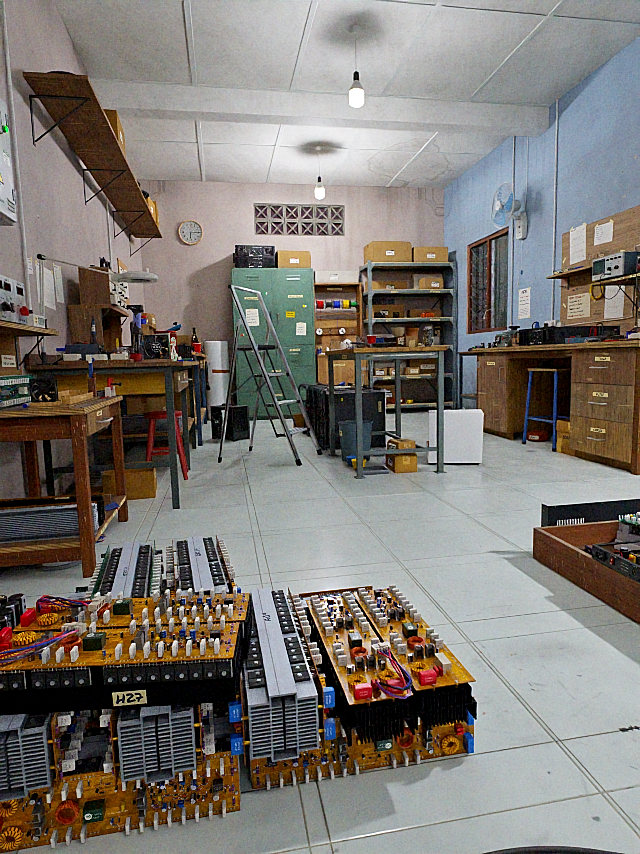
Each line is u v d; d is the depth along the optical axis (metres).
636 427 3.342
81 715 0.998
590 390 3.735
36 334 2.446
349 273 7.346
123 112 4.639
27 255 2.783
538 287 5.522
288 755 0.901
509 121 5.153
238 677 0.911
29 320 2.252
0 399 1.926
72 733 0.935
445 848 0.856
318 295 7.515
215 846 0.871
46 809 0.874
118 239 5.429
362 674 1.003
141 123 5.333
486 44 4.139
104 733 0.979
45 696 0.848
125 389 2.886
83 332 3.471
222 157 6.280
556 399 4.234
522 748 1.068
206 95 4.657
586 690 1.245
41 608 1.021
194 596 1.085
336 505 2.871
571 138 4.907
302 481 3.457
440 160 6.572
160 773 0.869
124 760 0.846
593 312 4.702
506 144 5.989
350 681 0.964
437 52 4.229
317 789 0.980
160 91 4.590
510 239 6.002
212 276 7.238
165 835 0.893
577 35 4.054
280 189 7.266
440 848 0.856
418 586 1.836
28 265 2.785
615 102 4.356
